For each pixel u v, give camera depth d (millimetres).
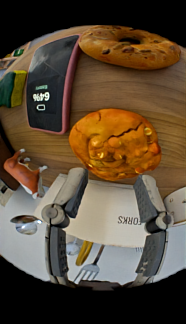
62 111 80
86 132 73
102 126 67
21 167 137
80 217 107
